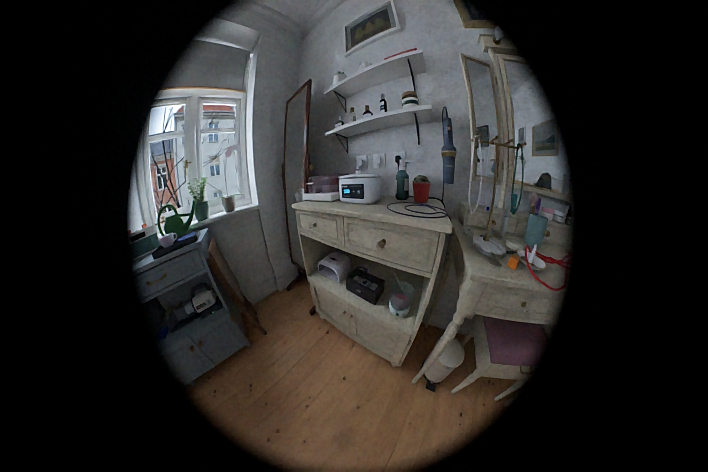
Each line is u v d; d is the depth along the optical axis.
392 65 0.424
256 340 0.639
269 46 0.582
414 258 0.336
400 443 0.172
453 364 0.317
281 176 1.030
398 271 0.760
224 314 0.444
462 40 0.225
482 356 0.234
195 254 0.344
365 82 0.576
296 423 0.258
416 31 0.334
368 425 0.273
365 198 0.486
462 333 0.581
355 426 0.273
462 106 0.381
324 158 1.004
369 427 0.264
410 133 0.588
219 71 0.440
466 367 0.381
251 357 0.515
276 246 1.110
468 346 0.486
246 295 0.886
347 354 0.643
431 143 0.538
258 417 0.222
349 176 0.485
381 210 0.396
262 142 0.855
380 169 0.751
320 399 0.390
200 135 0.558
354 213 0.409
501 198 0.332
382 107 0.545
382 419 0.291
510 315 0.144
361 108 0.706
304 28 0.677
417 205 0.447
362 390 0.439
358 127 0.656
